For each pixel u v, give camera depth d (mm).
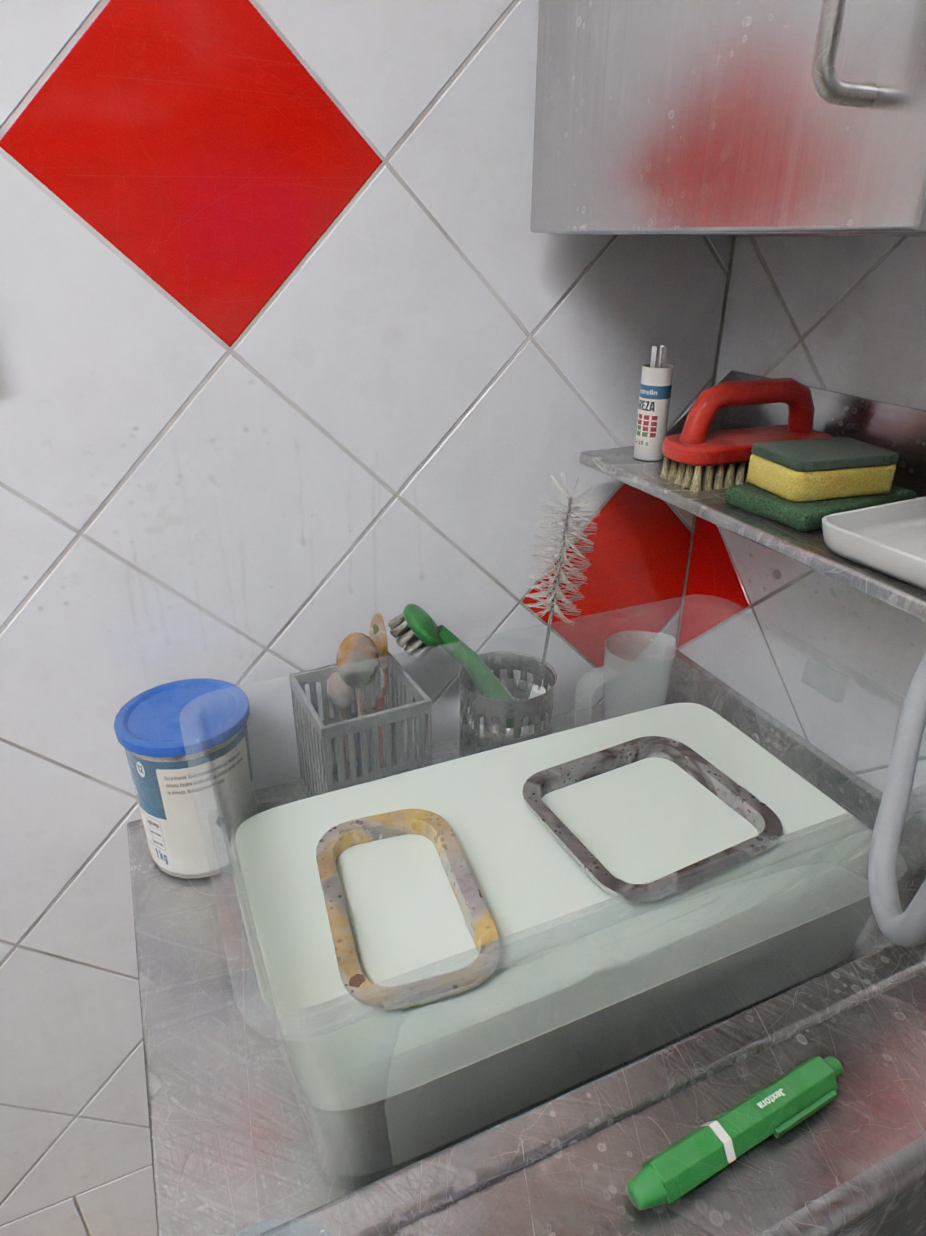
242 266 631
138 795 683
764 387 674
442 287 704
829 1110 393
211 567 722
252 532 724
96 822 780
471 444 779
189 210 601
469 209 686
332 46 595
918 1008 446
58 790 749
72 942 825
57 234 573
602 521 885
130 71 552
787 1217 350
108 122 559
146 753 638
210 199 603
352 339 690
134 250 597
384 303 689
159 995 599
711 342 847
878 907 403
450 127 652
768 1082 406
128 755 664
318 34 589
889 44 363
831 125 397
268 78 587
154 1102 525
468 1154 368
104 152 565
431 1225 346
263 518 723
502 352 753
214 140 589
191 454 674
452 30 624
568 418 812
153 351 630
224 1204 470
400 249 676
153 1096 528
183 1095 529
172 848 690
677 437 691
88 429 634
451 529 809
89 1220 1005
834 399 722
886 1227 377
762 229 450
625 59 531
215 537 712
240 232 621
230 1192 476
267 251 634
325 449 720
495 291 726
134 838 754
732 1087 403
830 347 722
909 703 458
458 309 718
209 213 607
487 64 644
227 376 660
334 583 780
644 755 726
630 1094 395
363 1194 353
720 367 857
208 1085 536
